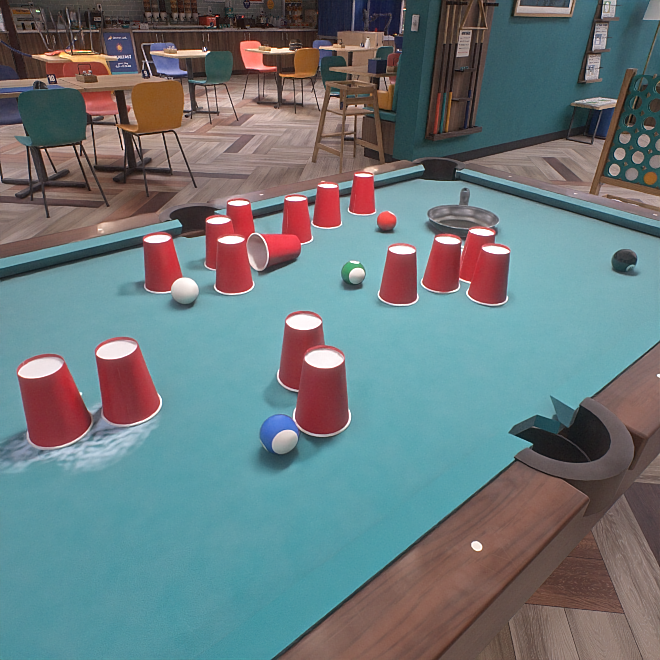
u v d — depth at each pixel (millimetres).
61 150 5235
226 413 793
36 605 535
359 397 832
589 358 941
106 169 4650
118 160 4955
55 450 720
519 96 5349
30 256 1171
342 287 1158
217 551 592
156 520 626
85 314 1034
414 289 1091
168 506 644
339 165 4980
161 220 1372
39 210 3731
